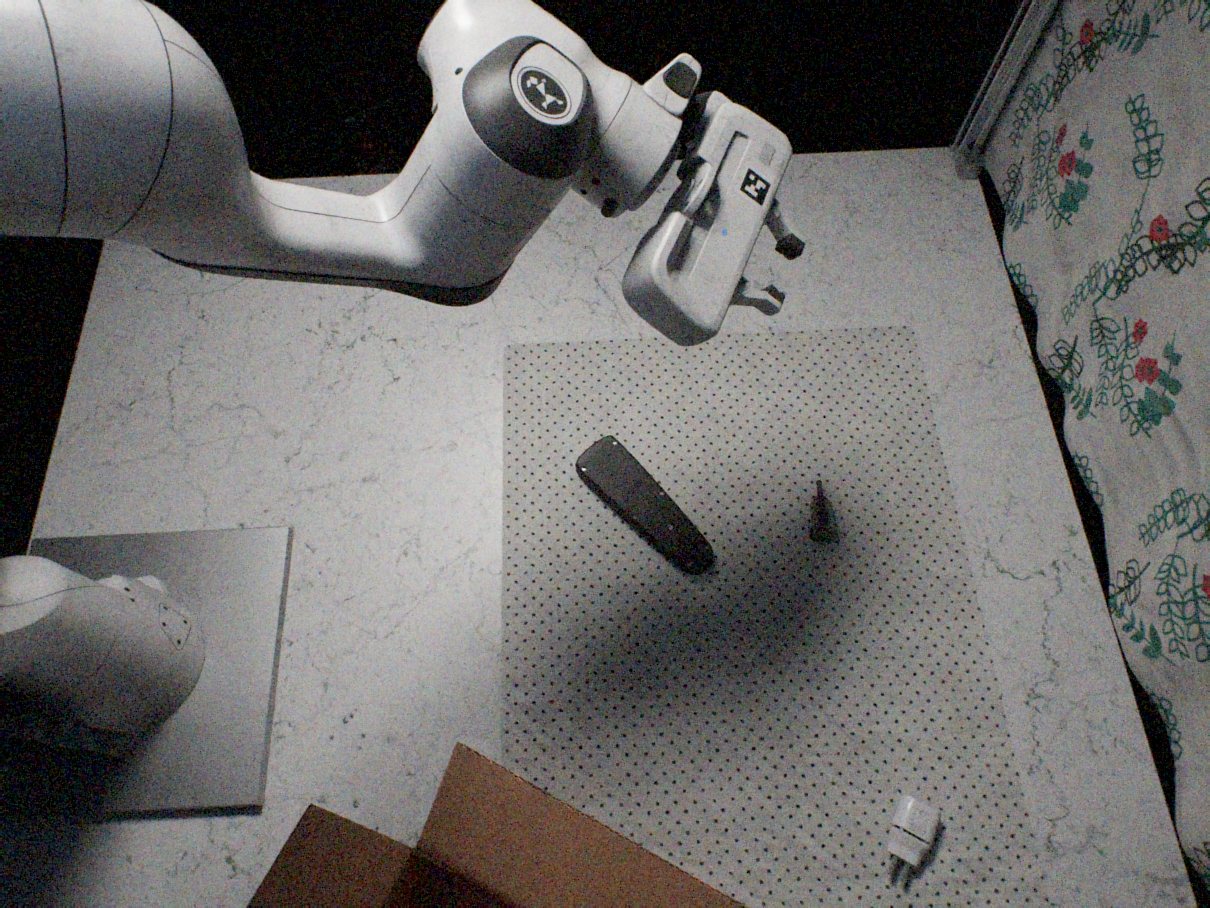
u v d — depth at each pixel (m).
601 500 0.979
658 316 0.620
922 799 0.840
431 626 0.922
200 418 1.033
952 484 0.981
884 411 1.021
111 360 1.070
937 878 0.811
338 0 2.637
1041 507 0.967
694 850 0.825
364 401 1.039
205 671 0.891
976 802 0.838
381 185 1.182
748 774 0.853
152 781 0.846
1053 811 0.835
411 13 1.916
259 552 0.945
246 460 1.009
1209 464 0.782
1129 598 0.883
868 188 1.166
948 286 1.096
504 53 0.511
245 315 1.095
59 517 0.982
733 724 0.873
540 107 0.502
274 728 0.880
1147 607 0.853
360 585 0.942
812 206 1.154
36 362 2.103
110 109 0.346
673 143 0.593
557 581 0.939
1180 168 0.794
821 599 0.926
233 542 0.950
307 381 1.052
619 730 0.872
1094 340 0.950
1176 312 0.812
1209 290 0.764
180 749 0.858
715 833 0.831
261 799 0.844
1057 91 0.998
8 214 0.350
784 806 0.840
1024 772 0.850
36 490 1.959
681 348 1.062
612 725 0.875
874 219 1.143
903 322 1.074
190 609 0.919
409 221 0.555
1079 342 0.972
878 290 1.095
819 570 0.940
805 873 0.815
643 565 0.946
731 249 0.635
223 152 0.393
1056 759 0.855
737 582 0.936
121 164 0.358
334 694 0.893
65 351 2.115
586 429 1.017
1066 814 0.833
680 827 0.833
